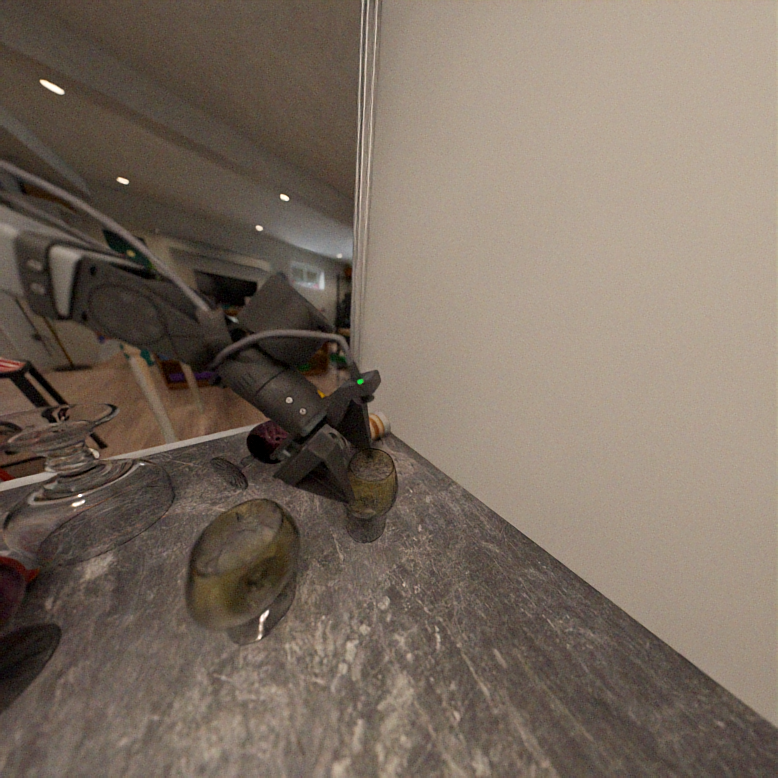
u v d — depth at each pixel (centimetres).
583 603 23.8
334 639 18.8
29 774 12.2
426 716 15.7
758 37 13.0
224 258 403.9
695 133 15.2
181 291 16.8
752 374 15.2
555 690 17.6
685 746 15.9
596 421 22.4
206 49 113.7
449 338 34.8
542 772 14.2
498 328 28.4
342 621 19.9
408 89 32.0
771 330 14.4
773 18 12.6
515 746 15.0
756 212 14.1
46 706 14.2
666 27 15.3
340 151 173.5
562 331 23.2
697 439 17.6
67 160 245.1
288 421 19.7
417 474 40.3
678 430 18.3
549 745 15.2
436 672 17.7
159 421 116.1
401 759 14.0
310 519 29.0
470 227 28.7
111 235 319.3
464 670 18.0
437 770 13.8
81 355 244.0
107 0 99.2
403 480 38.3
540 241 23.2
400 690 16.6
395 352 46.4
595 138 18.8
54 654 16.1
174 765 12.9
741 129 13.9
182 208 343.5
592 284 20.7
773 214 13.7
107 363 256.0
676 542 19.6
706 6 14.1
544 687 17.7
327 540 26.7
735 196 14.5
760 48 13.0
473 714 16.0
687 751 15.7
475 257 29.0
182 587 20.7
